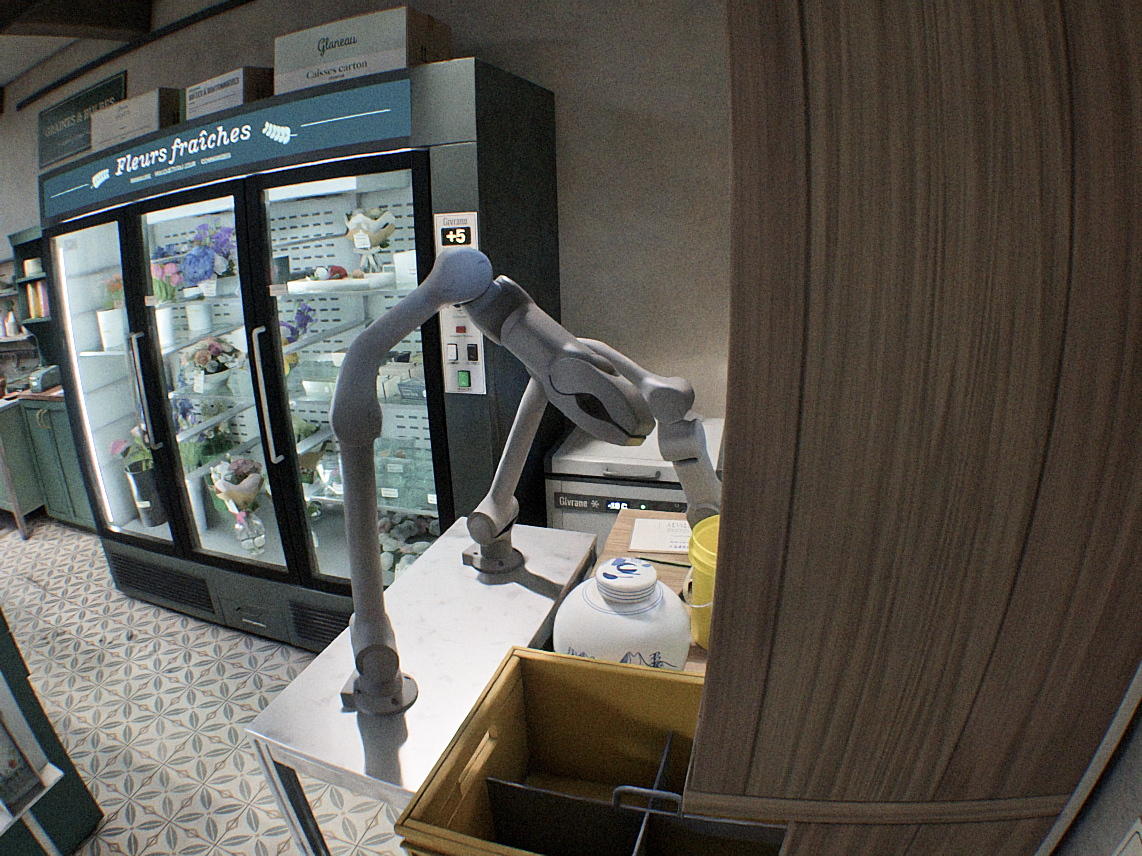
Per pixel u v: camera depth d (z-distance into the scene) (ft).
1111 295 0.712
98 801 5.357
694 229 7.774
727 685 1.076
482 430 6.424
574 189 7.975
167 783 5.840
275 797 3.136
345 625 7.833
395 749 2.916
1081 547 0.835
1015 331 0.775
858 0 0.688
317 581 7.695
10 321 11.050
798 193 0.803
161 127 7.170
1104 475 0.792
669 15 6.927
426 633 3.820
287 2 7.931
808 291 0.842
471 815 2.232
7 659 4.285
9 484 10.480
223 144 6.119
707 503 3.999
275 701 3.185
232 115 5.987
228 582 8.229
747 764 1.126
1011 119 0.682
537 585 4.309
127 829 5.101
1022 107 0.671
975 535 0.881
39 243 10.515
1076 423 0.785
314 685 3.334
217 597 8.415
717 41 6.905
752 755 1.115
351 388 2.667
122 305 7.241
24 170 10.323
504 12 7.373
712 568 3.527
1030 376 0.787
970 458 0.849
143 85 8.961
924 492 0.884
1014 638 0.912
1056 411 0.790
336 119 5.738
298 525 7.476
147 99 7.017
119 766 5.927
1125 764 0.927
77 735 6.243
